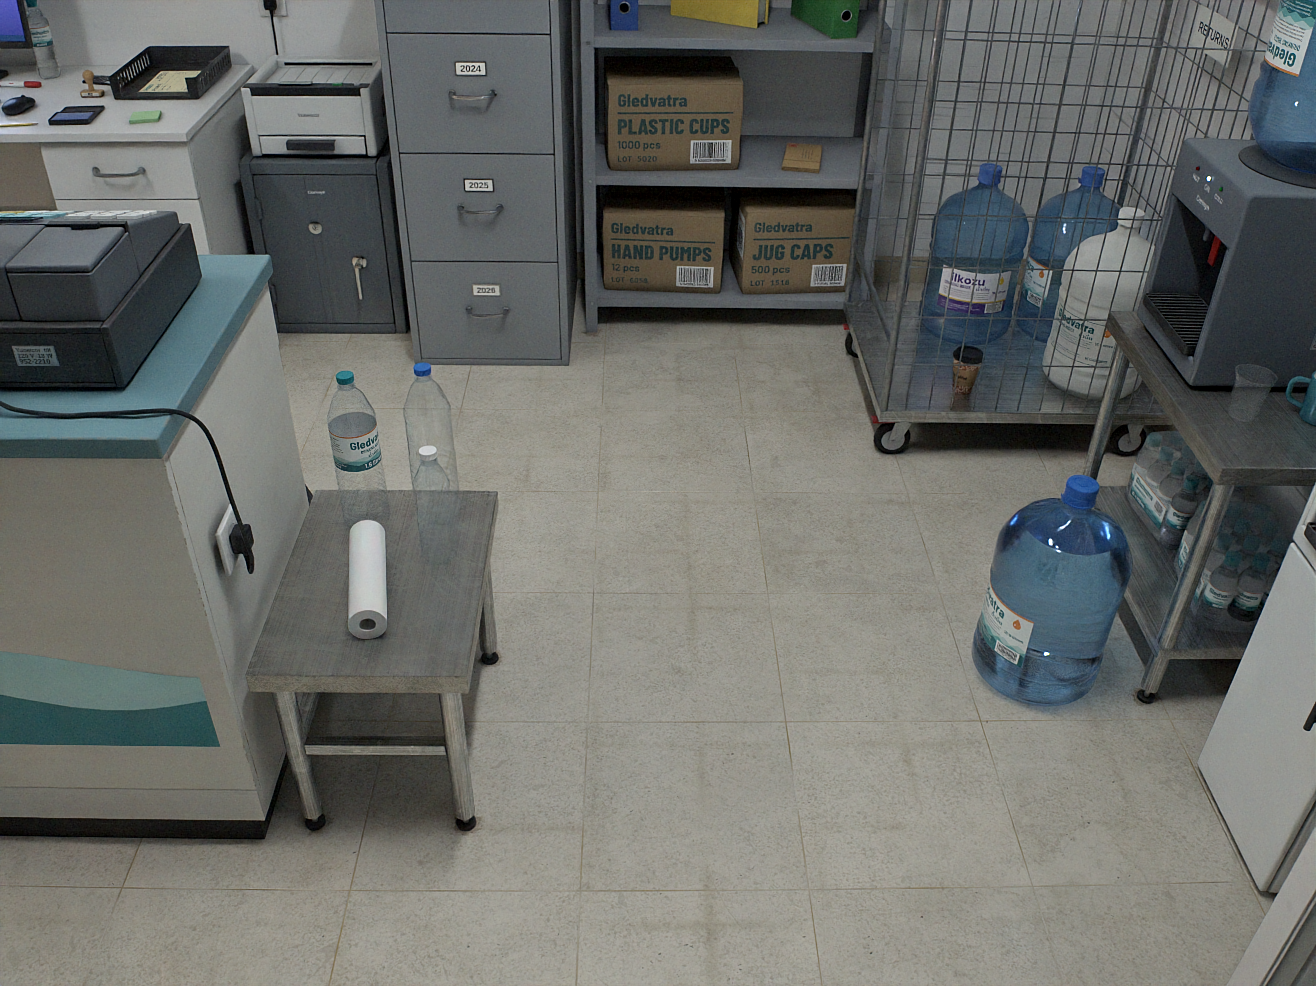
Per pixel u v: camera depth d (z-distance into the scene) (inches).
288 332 145.10
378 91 133.67
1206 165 86.25
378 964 75.27
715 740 91.92
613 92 131.09
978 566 110.47
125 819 81.50
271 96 129.30
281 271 140.29
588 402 133.21
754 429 129.32
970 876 81.90
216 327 71.25
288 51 141.03
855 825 85.40
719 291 145.98
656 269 144.33
